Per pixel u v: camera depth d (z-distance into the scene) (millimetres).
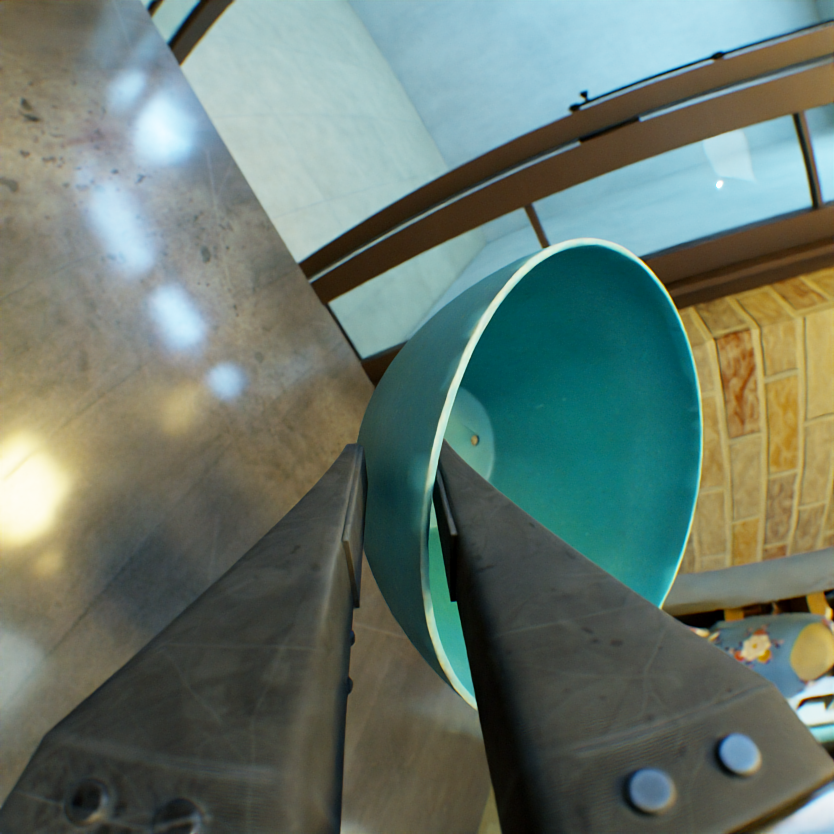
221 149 451
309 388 514
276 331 486
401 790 448
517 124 3497
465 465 94
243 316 447
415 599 93
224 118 1515
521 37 2927
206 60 1442
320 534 68
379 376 930
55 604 221
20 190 236
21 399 233
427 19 3036
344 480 89
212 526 360
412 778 472
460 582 66
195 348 386
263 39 1829
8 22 201
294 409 486
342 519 74
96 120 299
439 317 122
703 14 2205
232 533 377
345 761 396
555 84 3127
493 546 63
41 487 236
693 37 2376
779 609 1062
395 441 104
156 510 317
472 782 581
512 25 2872
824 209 423
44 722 182
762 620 828
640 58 2691
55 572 229
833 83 315
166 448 339
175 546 323
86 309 290
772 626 761
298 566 60
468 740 606
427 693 554
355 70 2758
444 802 508
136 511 301
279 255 514
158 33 365
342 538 69
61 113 264
